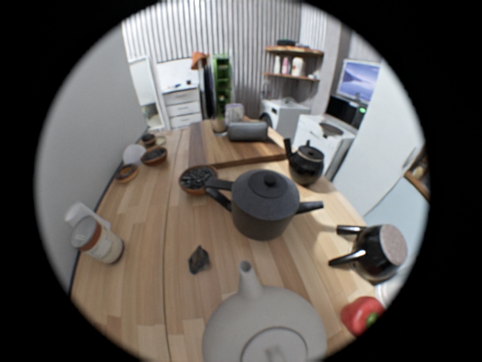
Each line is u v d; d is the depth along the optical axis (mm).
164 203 357
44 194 169
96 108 390
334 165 1096
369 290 157
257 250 260
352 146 905
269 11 997
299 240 269
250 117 2288
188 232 293
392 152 561
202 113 2058
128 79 636
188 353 118
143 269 224
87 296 150
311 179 348
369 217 815
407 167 465
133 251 250
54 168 209
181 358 109
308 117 1221
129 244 262
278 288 140
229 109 615
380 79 459
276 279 215
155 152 502
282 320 90
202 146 532
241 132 516
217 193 310
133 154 476
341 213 310
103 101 431
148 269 225
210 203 355
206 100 1519
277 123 1674
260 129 505
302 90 1823
